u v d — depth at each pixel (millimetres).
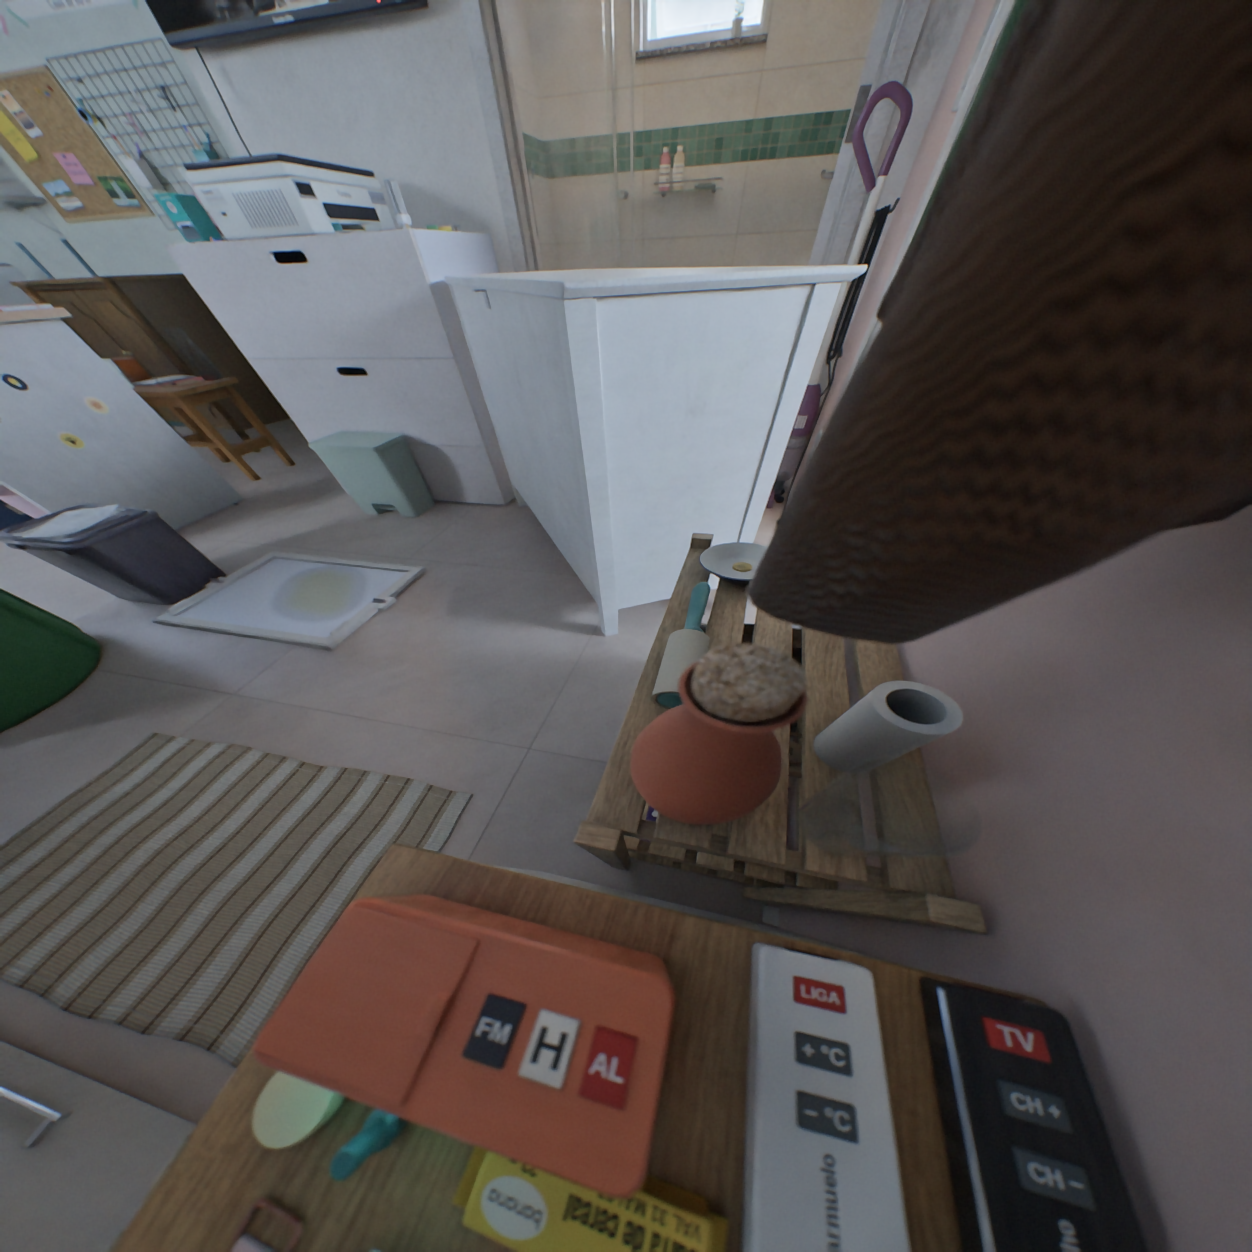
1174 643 180
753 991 190
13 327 1172
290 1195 156
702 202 2361
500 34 954
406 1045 142
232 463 2211
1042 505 86
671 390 585
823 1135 151
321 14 922
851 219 1060
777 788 306
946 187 119
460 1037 145
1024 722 247
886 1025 185
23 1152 395
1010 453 80
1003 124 57
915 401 79
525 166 1141
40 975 589
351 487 1568
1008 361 69
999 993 182
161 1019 545
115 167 1830
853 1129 151
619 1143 127
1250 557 161
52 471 1302
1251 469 74
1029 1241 134
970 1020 172
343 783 794
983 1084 159
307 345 1274
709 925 214
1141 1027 157
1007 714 261
